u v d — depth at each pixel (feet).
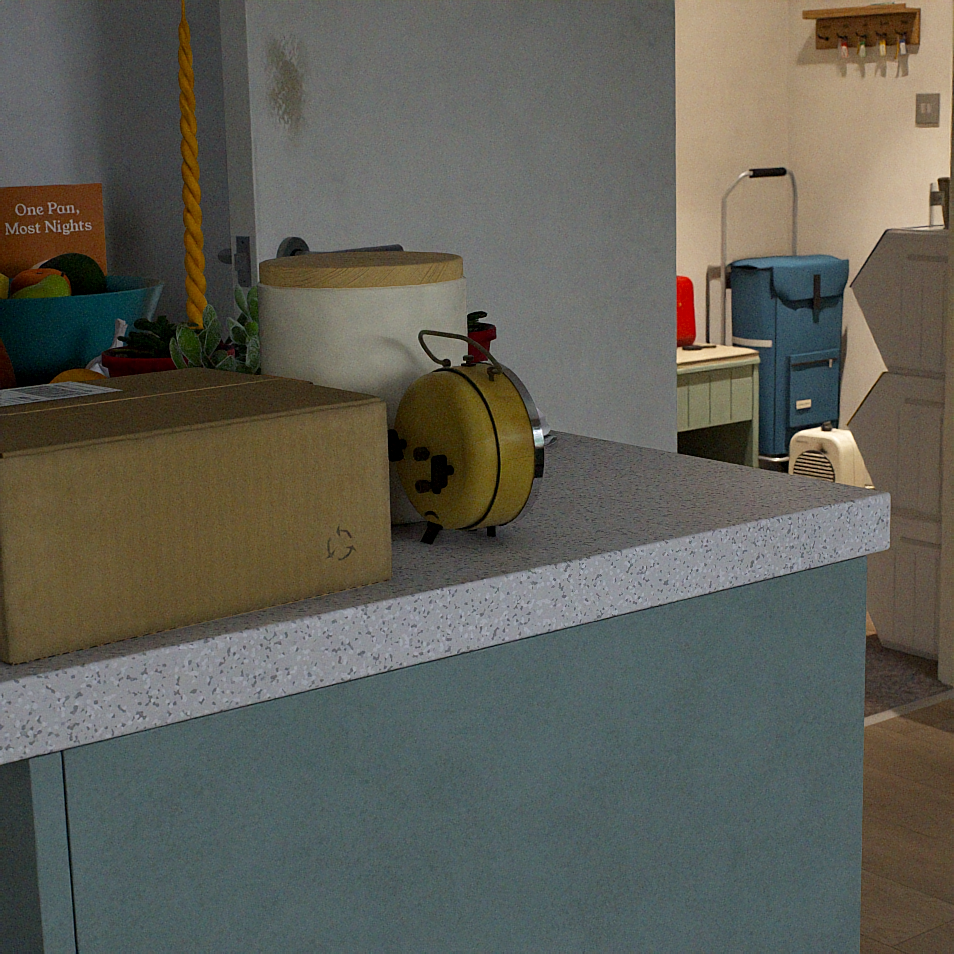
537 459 3.612
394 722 3.318
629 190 9.110
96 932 3.004
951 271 11.924
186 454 3.081
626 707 3.668
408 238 7.803
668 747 3.757
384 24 7.547
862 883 9.257
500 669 3.454
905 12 17.538
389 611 3.271
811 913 4.109
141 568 3.053
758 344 18.067
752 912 3.986
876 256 12.848
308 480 3.251
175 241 8.031
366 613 3.241
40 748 2.892
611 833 3.692
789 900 4.056
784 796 3.997
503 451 3.567
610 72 8.877
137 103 7.830
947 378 12.068
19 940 3.027
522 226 8.436
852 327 18.858
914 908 8.953
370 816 3.315
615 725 3.656
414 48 7.711
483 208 8.192
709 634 3.784
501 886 3.531
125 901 3.030
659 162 9.302
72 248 6.613
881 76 18.119
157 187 7.942
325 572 3.302
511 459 3.580
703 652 3.780
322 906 3.277
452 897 3.460
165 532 3.074
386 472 3.364
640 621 3.658
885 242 12.767
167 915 3.083
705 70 18.364
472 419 3.556
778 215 19.278
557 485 4.230
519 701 3.493
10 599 2.906
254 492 3.180
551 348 8.714
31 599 2.929
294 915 3.243
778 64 18.973
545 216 8.570
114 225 7.845
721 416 17.512
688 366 17.129
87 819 2.966
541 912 3.605
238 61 6.986
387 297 3.755
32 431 3.039
